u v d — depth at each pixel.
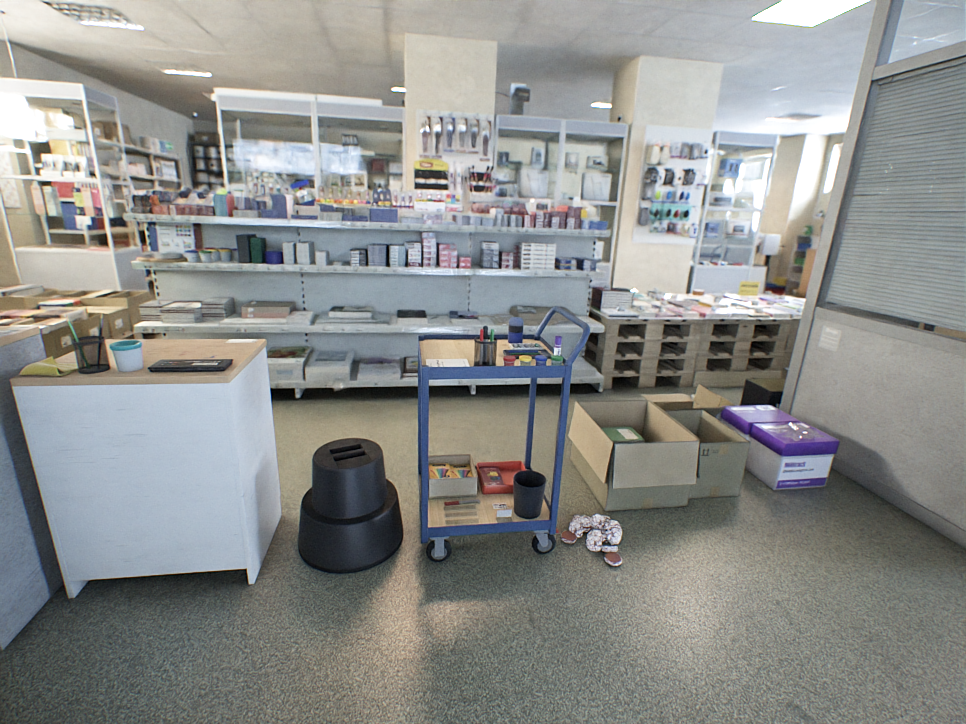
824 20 3.965
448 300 3.785
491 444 2.860
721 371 3.975
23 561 1.532
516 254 3.640
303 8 4.157
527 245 3.477
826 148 9.102
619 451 2.157
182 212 3.074
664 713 1.345
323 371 3.348
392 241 3.588
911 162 2.351
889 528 2.213
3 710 1.283
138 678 1.383
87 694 1.333
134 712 1.291
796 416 3.003
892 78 2.420
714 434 2.588
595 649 1.535
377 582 1.773
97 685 1.359
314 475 1.821
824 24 4.058
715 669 1.483
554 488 1.823
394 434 2.938
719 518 2.237
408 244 3.399
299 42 5.035
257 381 1.805
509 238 3.713
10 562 1.482
